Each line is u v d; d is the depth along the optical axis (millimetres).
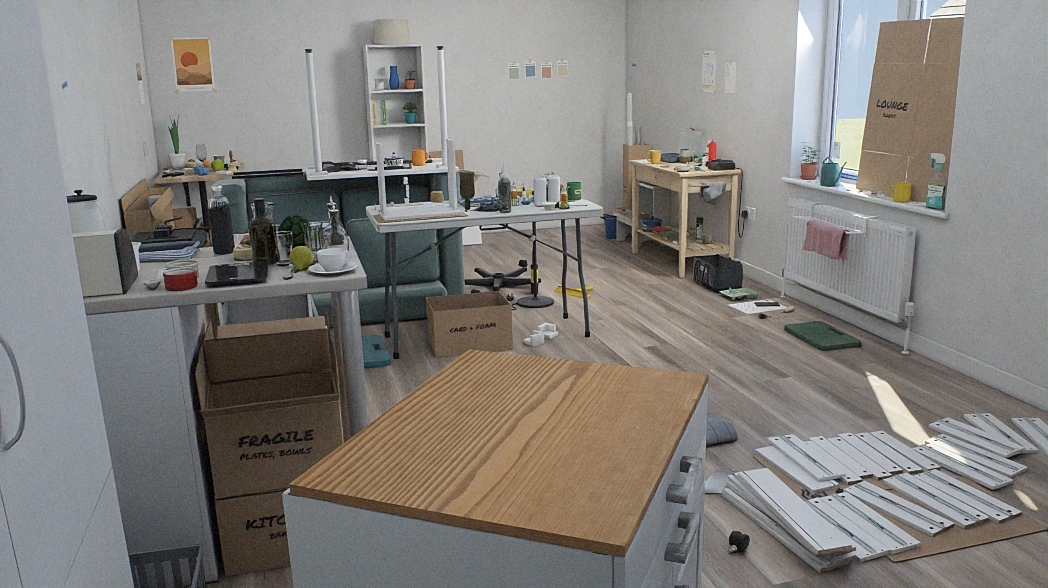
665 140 7007
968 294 3970
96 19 4856
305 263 2491
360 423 2552
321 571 1510
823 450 3247
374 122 6917
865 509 2812
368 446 1624
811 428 3490
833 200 4911
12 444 1104
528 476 1491
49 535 1253
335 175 4923
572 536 1297
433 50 7136
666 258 6533
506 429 1685
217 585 2510
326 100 6999
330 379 2760
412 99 7170
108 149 4891
